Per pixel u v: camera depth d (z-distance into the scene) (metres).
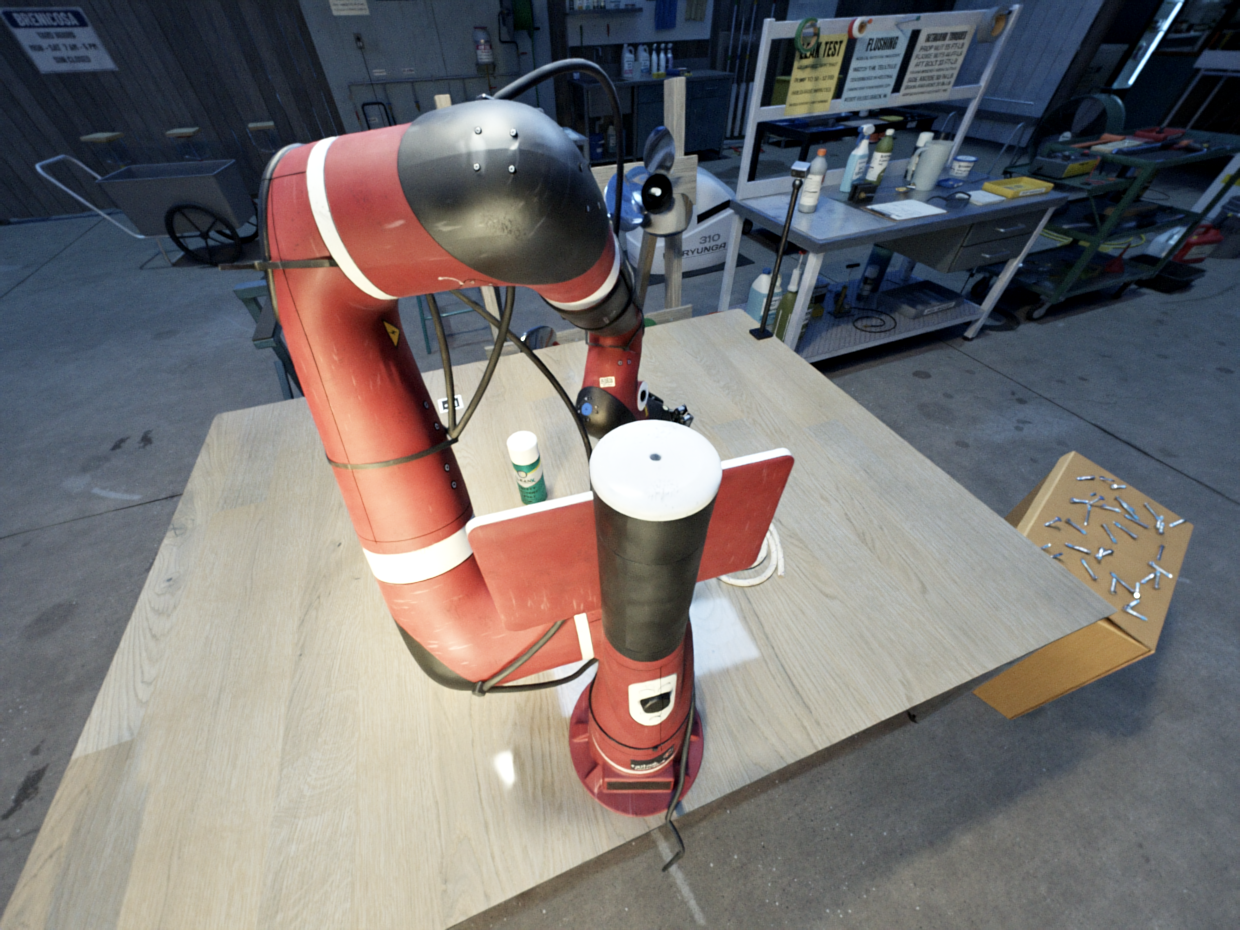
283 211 0.292
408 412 0.375
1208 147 2.560
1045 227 2.748
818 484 1.067
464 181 0.261
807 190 2.090
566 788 0.662
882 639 0.805
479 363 1.472
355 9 4.541
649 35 5.579
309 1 4.407
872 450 1.143
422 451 0.383
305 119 5.108
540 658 0.464
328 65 4.725
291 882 0.599
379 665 0.793
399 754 0.697
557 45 5.460
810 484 1.067
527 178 0.262
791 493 1.049
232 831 0.638
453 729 0.720
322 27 4.543
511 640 0.452
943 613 0.836
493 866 0.604
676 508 0.250
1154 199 4.573
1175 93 5.723
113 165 4.832
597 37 5.414
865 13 6.431
